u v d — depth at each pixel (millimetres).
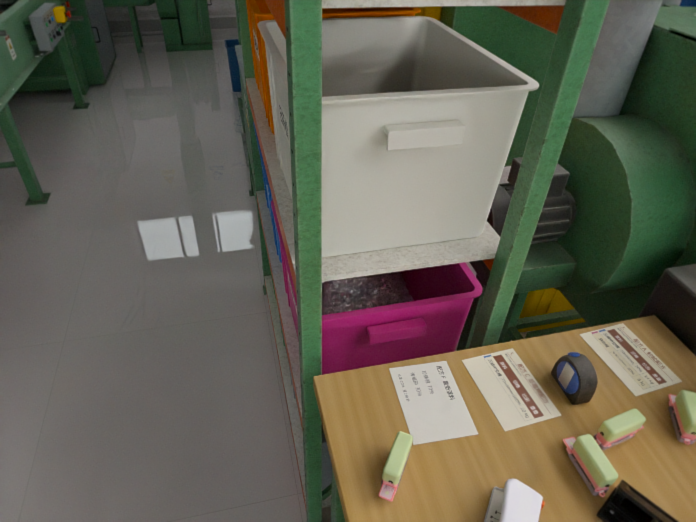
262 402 1724
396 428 758
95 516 1400
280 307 1357
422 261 859
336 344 995
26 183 2604
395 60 1098
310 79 569
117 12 5323
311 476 1146
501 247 859
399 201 815
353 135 713
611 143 990
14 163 2538
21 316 2007
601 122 1051
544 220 1080
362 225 829
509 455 727
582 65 642
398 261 857
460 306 1014
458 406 791
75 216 2585
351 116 693
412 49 1093
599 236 1059
